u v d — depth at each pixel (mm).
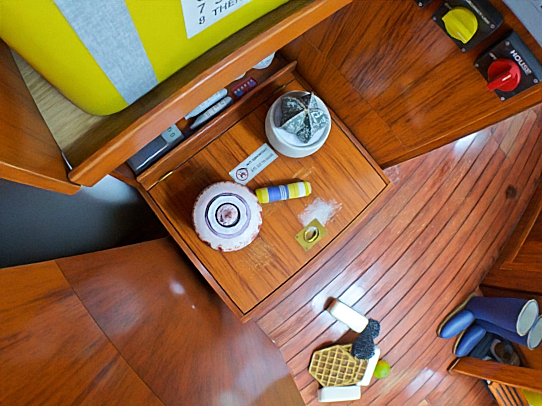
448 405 898
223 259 667
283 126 608
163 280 478
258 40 303
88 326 204
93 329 207
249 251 671
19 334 135
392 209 1138
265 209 694
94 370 168
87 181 293
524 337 681
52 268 219
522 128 1226
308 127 591
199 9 252
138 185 697
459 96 382
